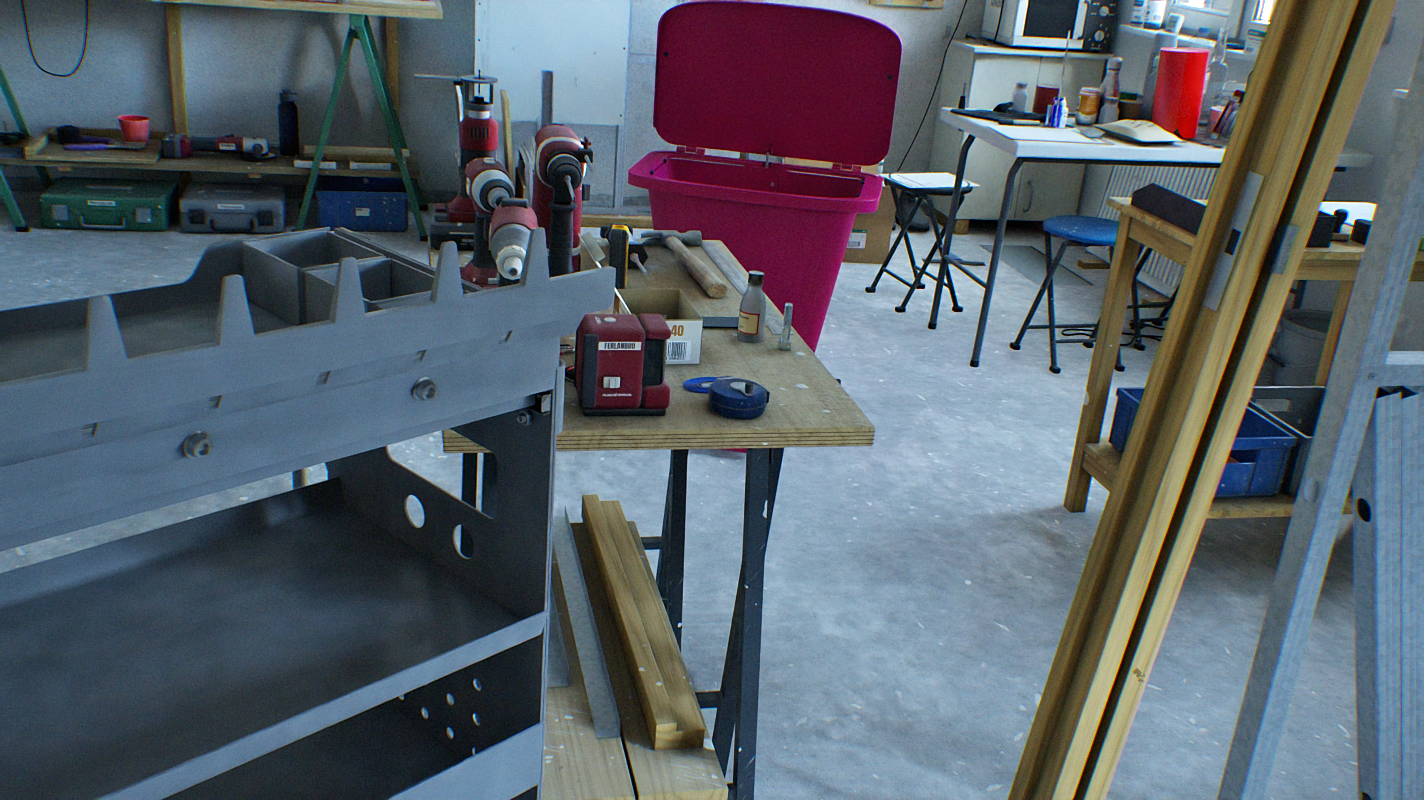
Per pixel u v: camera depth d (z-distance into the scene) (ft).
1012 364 14.023
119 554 4.189
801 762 7.376
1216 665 8.697
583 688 6.579
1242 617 9.324
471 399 3.514
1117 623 5.441
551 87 16.370
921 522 10.314
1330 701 8.411
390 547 4.466
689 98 11.417
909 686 8.168
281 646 3.870
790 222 10.484
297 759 4.473
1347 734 8.081
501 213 5.141
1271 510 9.582
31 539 2.834
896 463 11.343
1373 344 5.240
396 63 17.599
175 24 16.854
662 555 8.304
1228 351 5.054
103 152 15.898
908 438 11.886
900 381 13.260
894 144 19.655
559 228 6.146
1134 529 5.354
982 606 9.165
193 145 16.185
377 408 3.286
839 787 7.199
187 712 3.548
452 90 17.985
